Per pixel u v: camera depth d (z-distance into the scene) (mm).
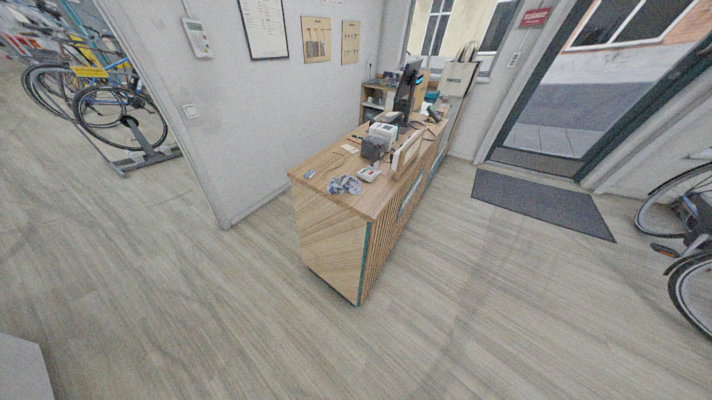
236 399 1200
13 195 2411
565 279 1855
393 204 1250
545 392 1311
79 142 3286
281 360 1317
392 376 1280
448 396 1240
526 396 1286
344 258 1287
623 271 1960
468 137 3283
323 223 1252
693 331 1667
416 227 2225
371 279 1503
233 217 2145
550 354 1447
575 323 1604
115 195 2458
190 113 1547
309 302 1580
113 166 2788
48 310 1587
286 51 2034
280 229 2136
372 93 3788
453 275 1807
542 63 2683
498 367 1361
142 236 2032
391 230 1504
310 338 1404
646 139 2504
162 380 1274
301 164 1291
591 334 1565
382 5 3182
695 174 2261
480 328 1511
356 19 2774
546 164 3066
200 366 1306
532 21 2481
